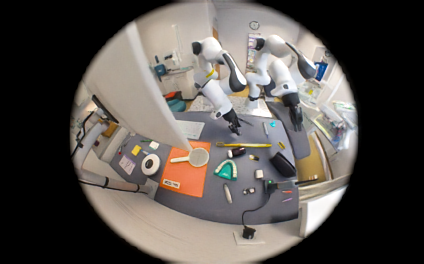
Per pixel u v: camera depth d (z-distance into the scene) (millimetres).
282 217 199
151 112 103
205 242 104
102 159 358
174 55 1172
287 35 946
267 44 292
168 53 1387
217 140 506
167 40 1112
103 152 375
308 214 87
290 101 242
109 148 437
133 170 390
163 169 404
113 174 302
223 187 340
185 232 134
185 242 90
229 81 324
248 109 859
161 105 92
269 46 279
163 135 155
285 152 410
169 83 1807
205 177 375
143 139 550
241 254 58
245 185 335
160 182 352
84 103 602
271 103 1351
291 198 243
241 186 335
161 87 2350
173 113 717
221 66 2507
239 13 815
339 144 235
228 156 437
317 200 102
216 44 301
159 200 295
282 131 509
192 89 1982
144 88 69
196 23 807
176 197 312
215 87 339
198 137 517
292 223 144
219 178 369
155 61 1576
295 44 1064
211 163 420
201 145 485
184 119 649
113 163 410
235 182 350
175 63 1291
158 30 840
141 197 258
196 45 346
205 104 951
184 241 93
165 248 52
